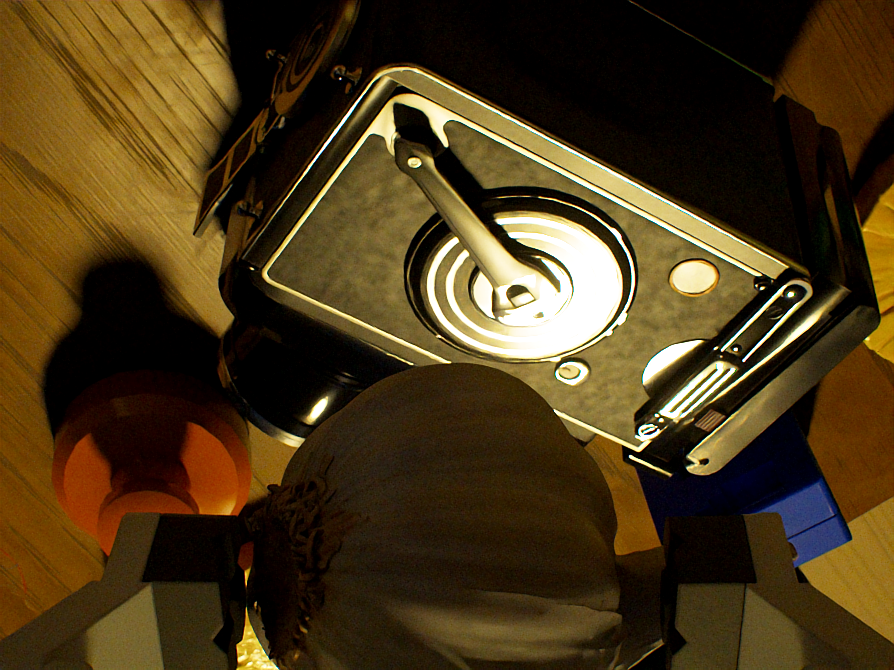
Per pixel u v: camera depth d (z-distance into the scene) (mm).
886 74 467
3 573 529
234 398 452
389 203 374
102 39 436
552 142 360
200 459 488
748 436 428
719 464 436
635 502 541
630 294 389
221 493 496
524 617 187
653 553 226
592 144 366
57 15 431
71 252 470
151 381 484
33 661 183
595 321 392
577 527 195
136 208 465
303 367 437
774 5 452
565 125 365
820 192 413
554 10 385
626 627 221
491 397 207
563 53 375
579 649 194
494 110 354
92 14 432
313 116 379
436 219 375
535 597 187
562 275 382
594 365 407
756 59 461
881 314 497
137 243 471
